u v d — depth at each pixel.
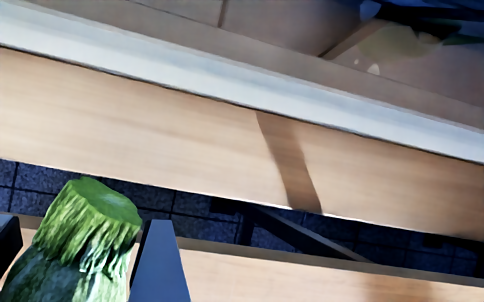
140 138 0.688
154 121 0.691
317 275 0.397
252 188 0.753
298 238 0.858
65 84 0.647
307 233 0.845
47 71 0.638
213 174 0.730
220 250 0.378
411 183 0.851
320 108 0.747
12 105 0.629
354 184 0.813
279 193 0.769
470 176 0.893
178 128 0.704
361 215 0.825
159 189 1.285
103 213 0.136
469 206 0.900
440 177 0.870
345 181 0.807
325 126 0.786
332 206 0.804
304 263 0.397
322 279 0.399
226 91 0.694
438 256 1.621
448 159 0.871
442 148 0.832
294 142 0.768
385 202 0.838
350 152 0.803
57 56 0.618
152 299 0.117
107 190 0.154
